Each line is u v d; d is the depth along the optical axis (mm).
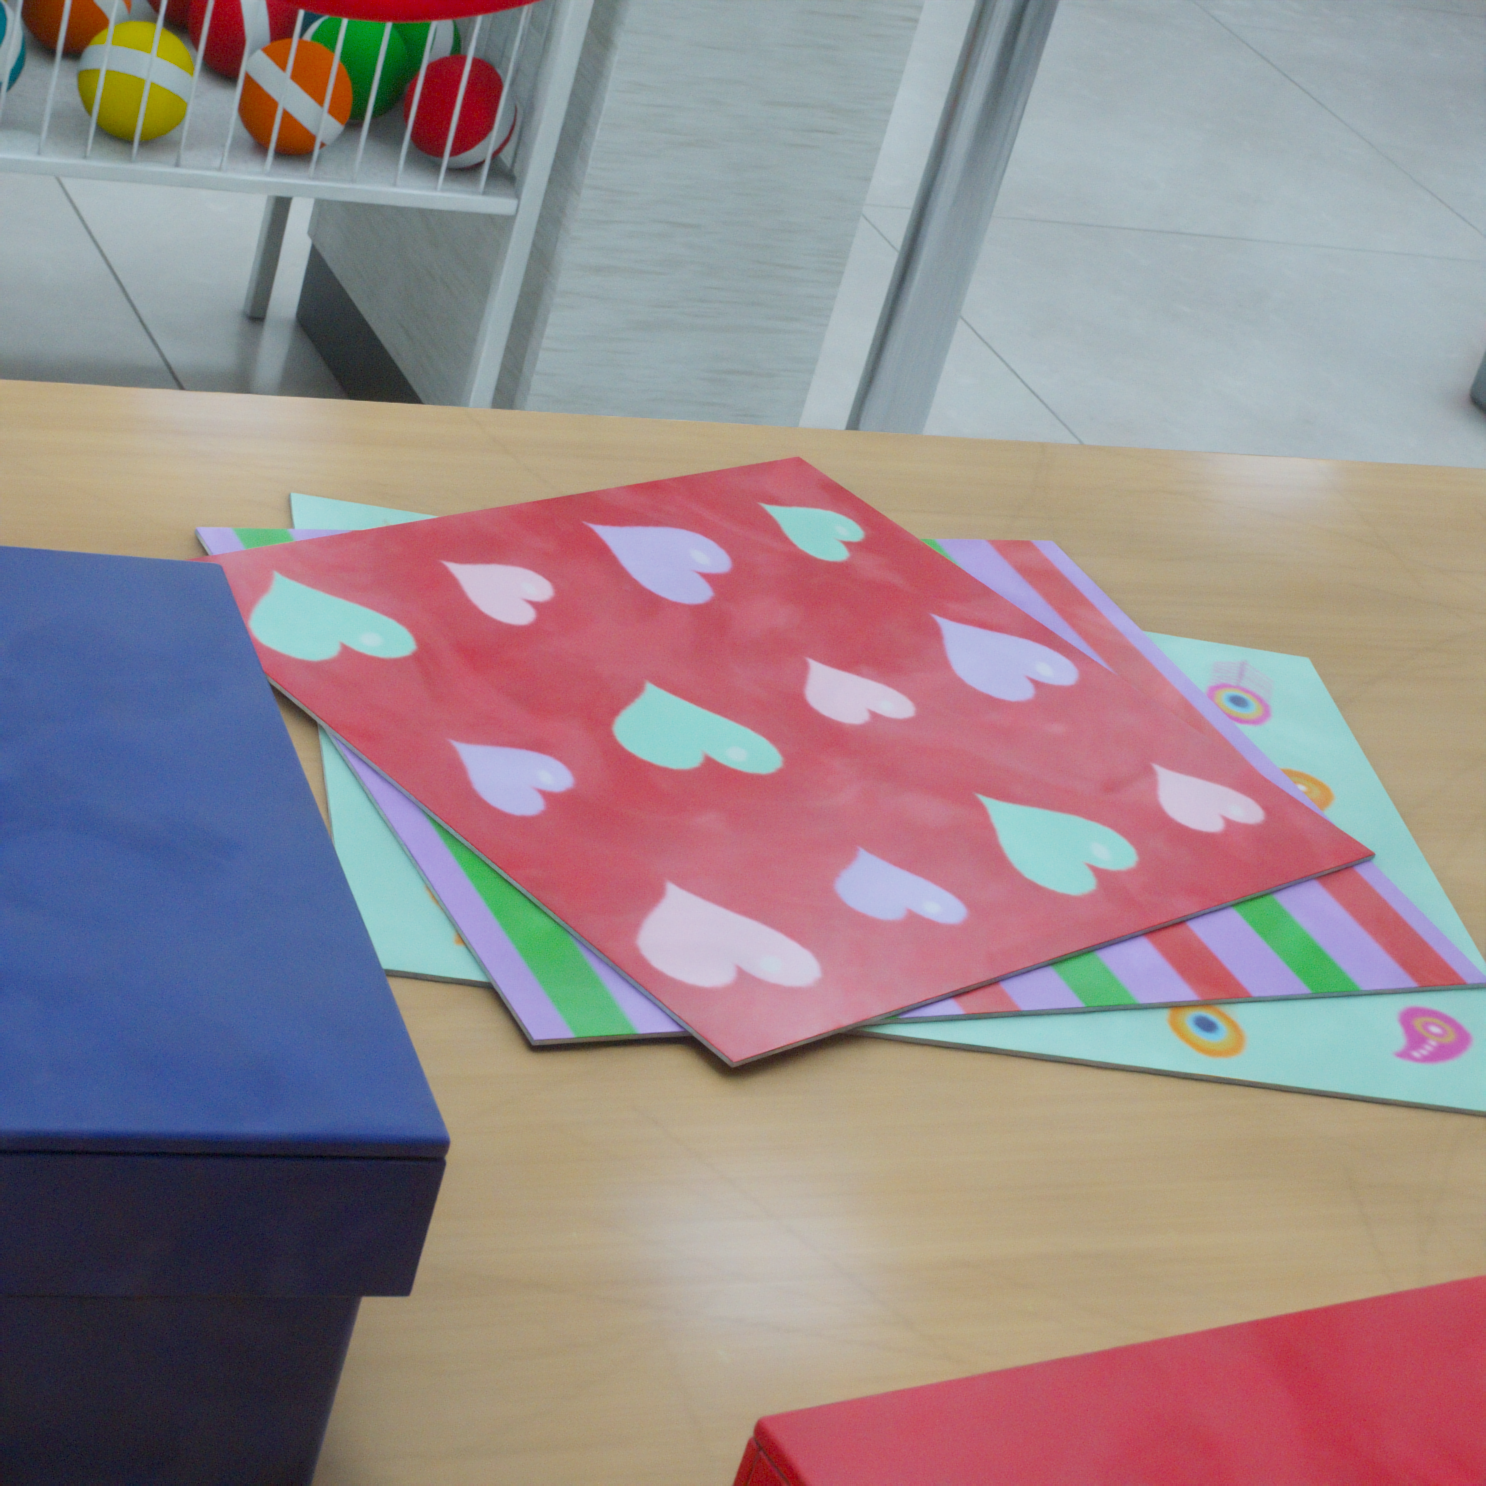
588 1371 481
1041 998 586
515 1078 534
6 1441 412
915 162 3700
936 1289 516
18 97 2424
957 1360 504
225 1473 425
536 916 568
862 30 2520
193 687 474
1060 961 598
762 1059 555
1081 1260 532
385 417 713
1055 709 672
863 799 625
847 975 575
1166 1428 418
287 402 708
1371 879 650
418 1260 412
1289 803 664
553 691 629
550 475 710
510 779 600
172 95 2374
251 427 694
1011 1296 520
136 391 695
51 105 2427
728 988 563
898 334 2404
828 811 618
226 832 446
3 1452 413
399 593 645
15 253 2951
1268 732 693
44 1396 410
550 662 638
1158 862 633
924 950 587
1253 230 3790
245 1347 416
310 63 2416
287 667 612
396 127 2556
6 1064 395
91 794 446
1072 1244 534
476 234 2657
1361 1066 596
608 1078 540
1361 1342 443
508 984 550
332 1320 417
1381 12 4642
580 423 735
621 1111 534
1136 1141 562
